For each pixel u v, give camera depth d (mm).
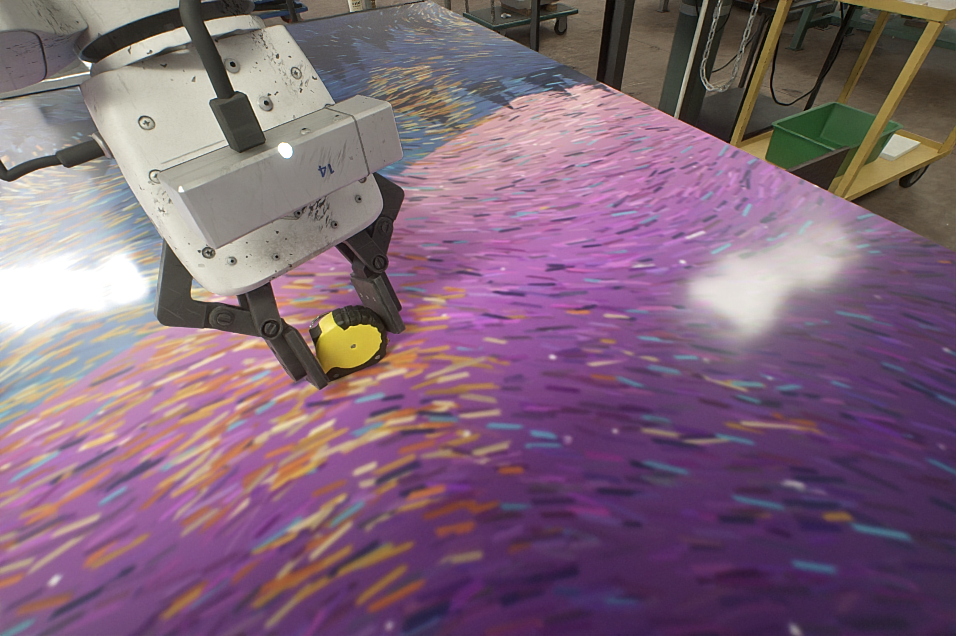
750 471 243
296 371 261
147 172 189
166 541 230
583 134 517
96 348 322
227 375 301
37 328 338
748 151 1925
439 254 379
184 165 170
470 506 236
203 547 227
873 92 2669
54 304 355
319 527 232
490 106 581
